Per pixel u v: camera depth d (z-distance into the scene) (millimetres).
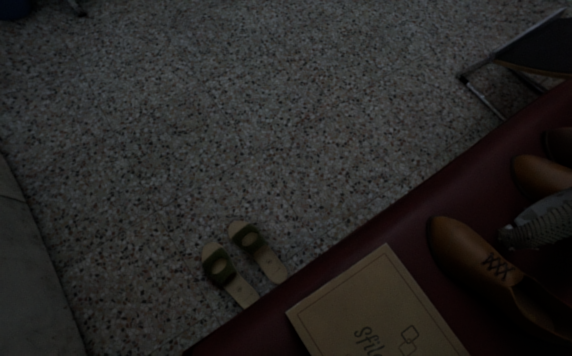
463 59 1402
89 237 1073
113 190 1140
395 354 518
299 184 1159
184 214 1110
